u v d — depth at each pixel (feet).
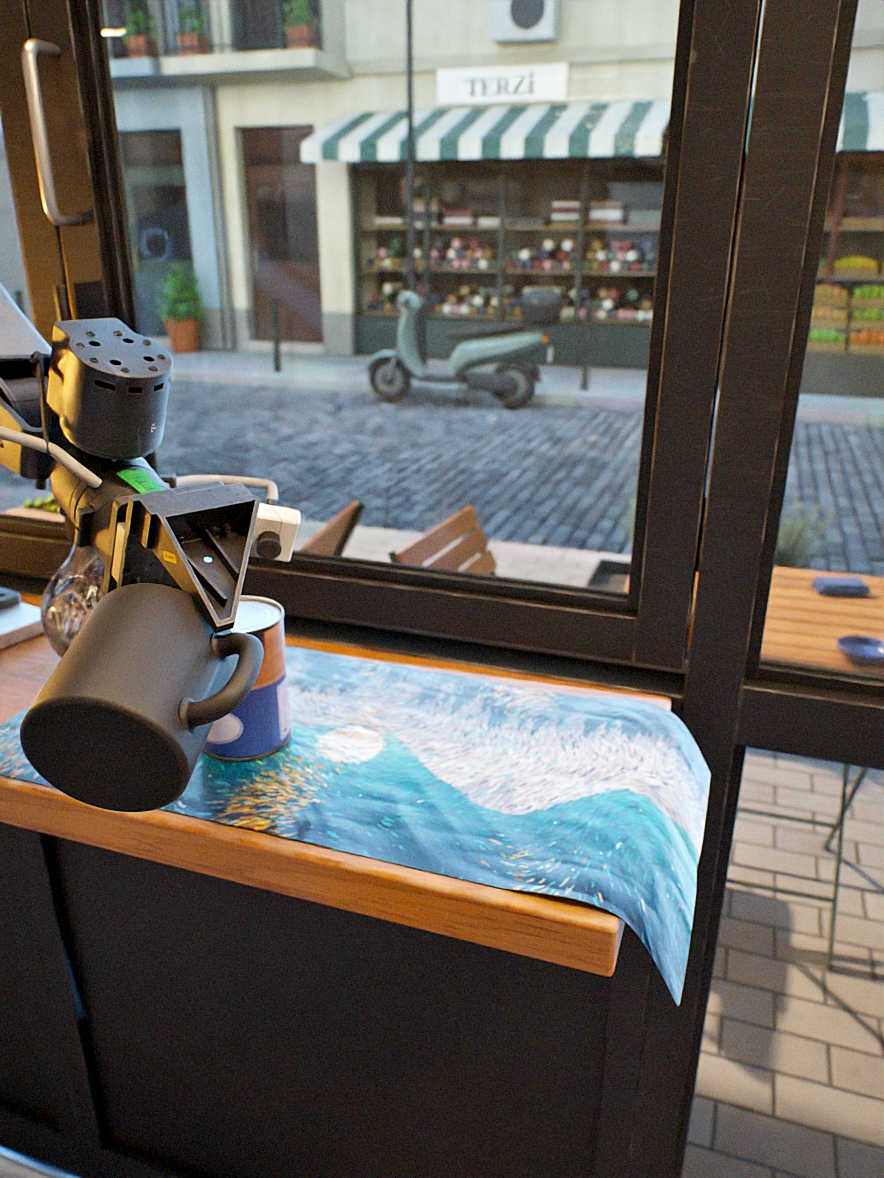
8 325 2.099
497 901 1.863
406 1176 4.010
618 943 1.862
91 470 1.860
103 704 1.361
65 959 4.190
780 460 2.427
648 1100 3.306
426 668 2.864
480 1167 3.827
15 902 4.149
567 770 2.303
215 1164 4.466
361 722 2.525
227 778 2.269
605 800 2.162
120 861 3.895
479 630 2.853
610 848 1.996
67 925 4.178
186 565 1.580
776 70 2.072
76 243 2.839
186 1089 4.324
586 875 1.904
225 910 3.785
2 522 3.404
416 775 2.288
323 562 2.996
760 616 2.595
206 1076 4.236
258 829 2.067
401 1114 3.874
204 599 1.559
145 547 1.657
